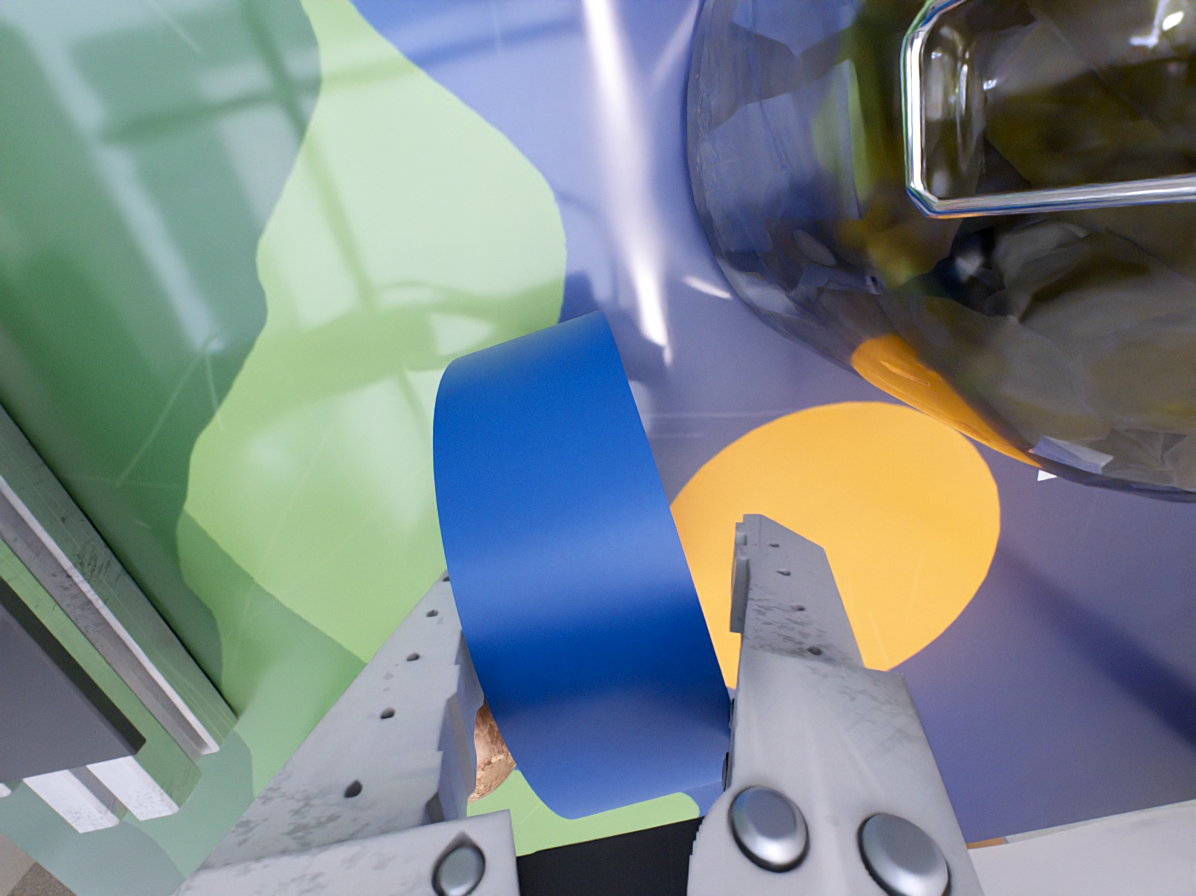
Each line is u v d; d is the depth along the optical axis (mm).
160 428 170
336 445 176
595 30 134
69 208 143
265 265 152
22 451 165
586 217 152
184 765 195
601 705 78
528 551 77
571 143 144
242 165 141
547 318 163
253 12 128
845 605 220
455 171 145
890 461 192
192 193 143
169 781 188
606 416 83
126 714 179
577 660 76
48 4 125
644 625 75
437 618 82
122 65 131
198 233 147
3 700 154
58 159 138
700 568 207
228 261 151
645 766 84
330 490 183
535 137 143
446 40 133
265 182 143
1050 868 290
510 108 140
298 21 129
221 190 143
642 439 80
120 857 260
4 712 156
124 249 148
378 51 133
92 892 270
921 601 222
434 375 168
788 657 57
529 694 77
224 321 158
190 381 165
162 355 161
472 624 77
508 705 78
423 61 134
